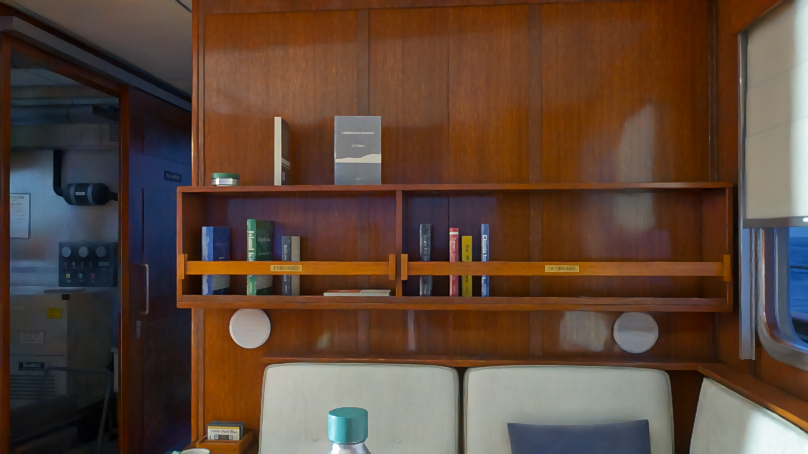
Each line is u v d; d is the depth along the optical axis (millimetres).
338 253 1937
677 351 1852
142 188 3057
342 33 1941
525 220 1891
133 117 2974
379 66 1931
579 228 1878
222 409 1964
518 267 1703
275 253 1954
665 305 1685
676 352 1853
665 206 1858
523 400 1755
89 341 4025
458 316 1906
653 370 1762
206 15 1977
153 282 3155
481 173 1903
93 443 4042
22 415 2948
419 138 1919
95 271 4341
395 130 1926
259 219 1958
